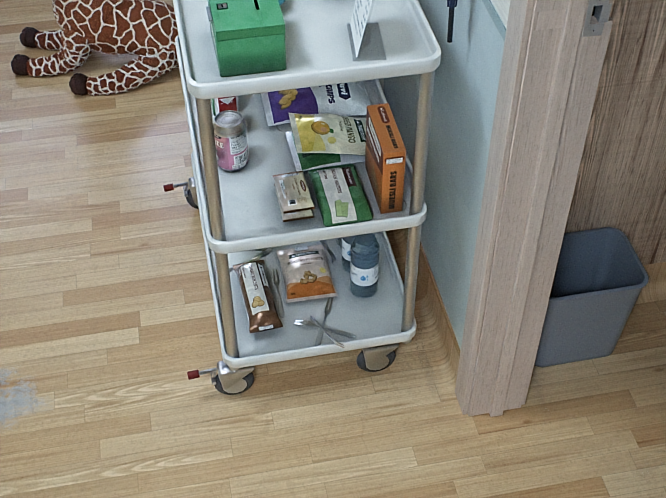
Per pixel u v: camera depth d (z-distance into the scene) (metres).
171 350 2.371
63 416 2.242
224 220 1.956
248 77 1.673
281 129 2.145
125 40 2.986
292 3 1.825
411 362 2.350
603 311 2.213
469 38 1.832
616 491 2.121
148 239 2.620
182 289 2.502
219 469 2.152
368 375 2.324
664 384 2.311
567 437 2.212
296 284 2.281
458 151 2.013
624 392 2.295
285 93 2.164
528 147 1.695
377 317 2.247
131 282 2.517
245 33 1.619
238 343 2.195
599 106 2.032
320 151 2.026
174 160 2.832
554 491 2.120
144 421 2.235
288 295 2.274
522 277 1.918
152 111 2.981
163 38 3.000
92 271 2.542
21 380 2.309
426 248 2.410
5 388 2.294
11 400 2.271
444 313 2.309
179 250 2.593
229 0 1.668
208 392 2.289
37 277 2.527
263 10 1.648
